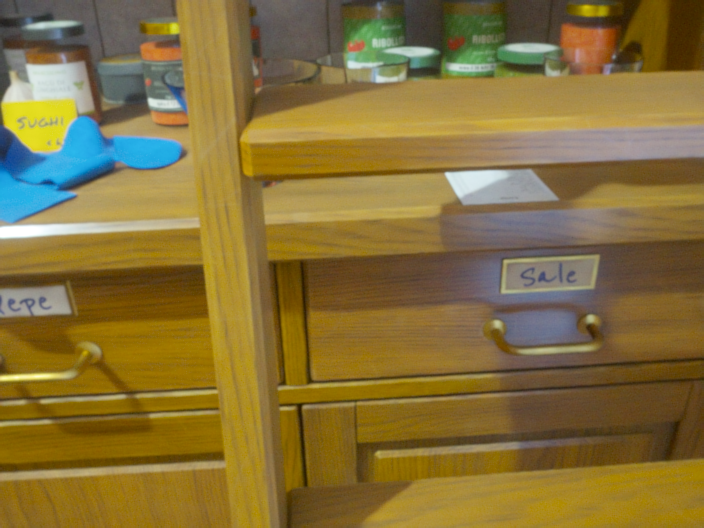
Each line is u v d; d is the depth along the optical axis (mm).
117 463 611
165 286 515
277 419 351
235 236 279
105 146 600
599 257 526
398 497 389
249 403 302
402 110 277
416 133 256
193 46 256
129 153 585
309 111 279
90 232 457
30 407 563
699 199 478
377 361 563
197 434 589
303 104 291
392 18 762
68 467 610
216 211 276
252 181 286
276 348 550
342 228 468
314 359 558
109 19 839
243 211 277
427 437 609
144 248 466
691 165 539
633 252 528
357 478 630
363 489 395
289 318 537
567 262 525
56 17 834
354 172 262
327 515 378
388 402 586
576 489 391
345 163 259
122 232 459
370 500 388
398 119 264
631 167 538
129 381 556
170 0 833
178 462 615
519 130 258
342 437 601
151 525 645
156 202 493
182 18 255
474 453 626
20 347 533
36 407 563
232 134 267
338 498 390
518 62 679
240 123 268
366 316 540
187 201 493
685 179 509
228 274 284
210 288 287
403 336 552
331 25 860
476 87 315
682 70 678
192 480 619
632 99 286
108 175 553
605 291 544
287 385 572
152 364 550
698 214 481
